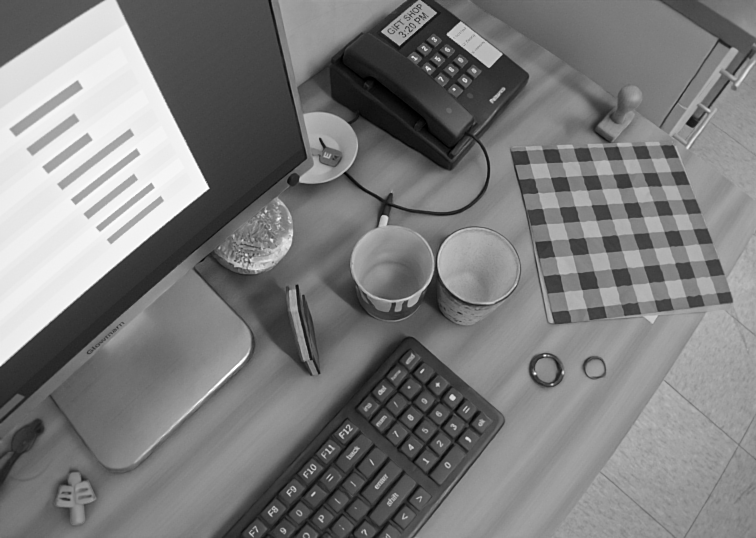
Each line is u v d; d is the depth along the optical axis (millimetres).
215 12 316
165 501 493
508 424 540
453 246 547
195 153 381
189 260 455
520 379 561
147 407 520
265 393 544
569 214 647
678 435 1260
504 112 714
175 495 496
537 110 719
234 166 424
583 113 721
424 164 672
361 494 487
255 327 574
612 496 1195
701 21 622
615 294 604
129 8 270
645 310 597
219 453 516
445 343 575
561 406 550
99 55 274
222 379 537
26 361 367
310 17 650
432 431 514
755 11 607
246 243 543
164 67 313
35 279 332
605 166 681
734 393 1309
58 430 515
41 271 332
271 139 439
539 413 546
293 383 550
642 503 1189
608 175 675
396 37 684
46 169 291
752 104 1756
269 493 485
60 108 275
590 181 669
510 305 596
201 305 569
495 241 539
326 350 566
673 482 1211
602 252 626
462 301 498
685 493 1200
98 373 532
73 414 512
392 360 545
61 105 274
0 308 321
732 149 1659
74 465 502
